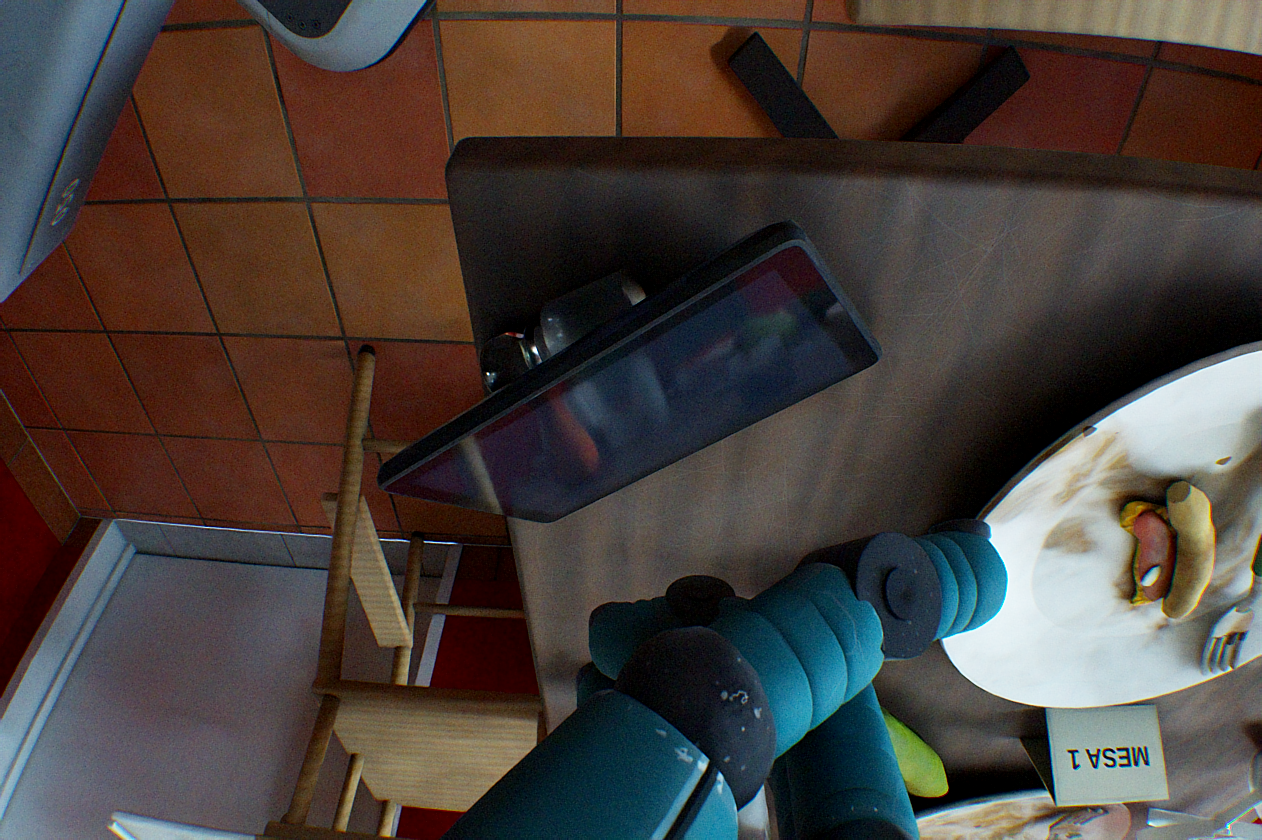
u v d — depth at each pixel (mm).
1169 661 399
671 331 215
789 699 74
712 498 345
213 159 1041
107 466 1504
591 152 249
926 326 277
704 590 118
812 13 885
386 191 1069
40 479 1496
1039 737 495
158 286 1193
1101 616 382
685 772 64
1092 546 344
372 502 1528
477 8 900
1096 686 412
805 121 936
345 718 930
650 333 213
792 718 74
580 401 241
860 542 86
